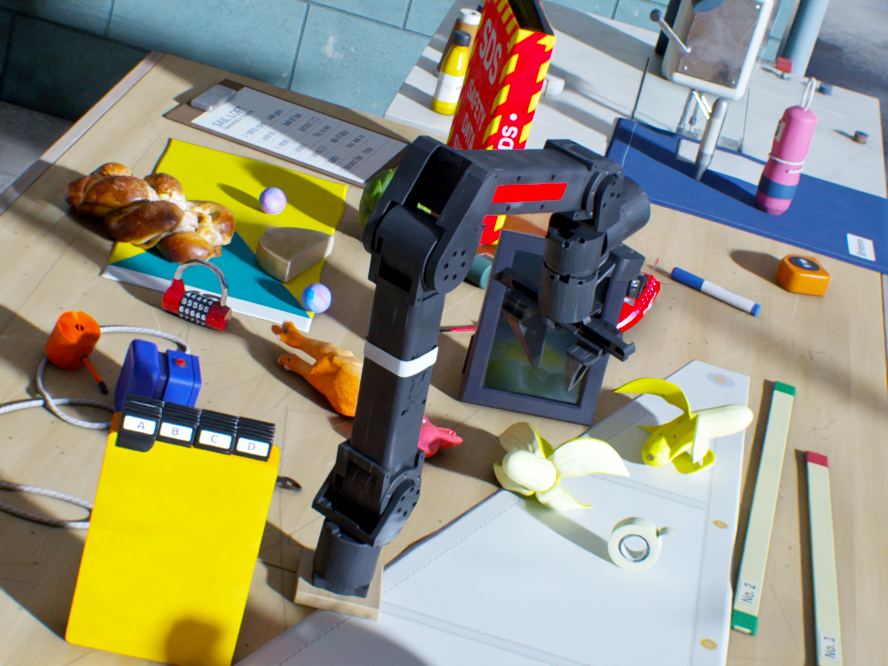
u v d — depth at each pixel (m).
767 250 3.281
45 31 5.144
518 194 2.011
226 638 1.945
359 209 2.906
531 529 2.336
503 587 2.214
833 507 2.563
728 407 2.575
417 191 1.982
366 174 3.138
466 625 2.133
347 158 3.176
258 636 2.028
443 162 1.956
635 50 4.058
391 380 2.007
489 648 2.106
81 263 2.650
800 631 2.284
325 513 2.096
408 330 1.973
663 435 2.536
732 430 2.573
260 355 2.548
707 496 2.507
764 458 2.621
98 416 2.324
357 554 2.081
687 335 2.914
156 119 3.140
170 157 3.020
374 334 2.001
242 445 1.887
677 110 3.782
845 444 2.729
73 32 5.134
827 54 7.482
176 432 1.877
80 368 2.410
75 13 5.115
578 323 2.244
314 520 2.242
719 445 2.636
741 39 3.499
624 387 2.592
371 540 2.066
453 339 2.720
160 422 1.873
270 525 2.212
